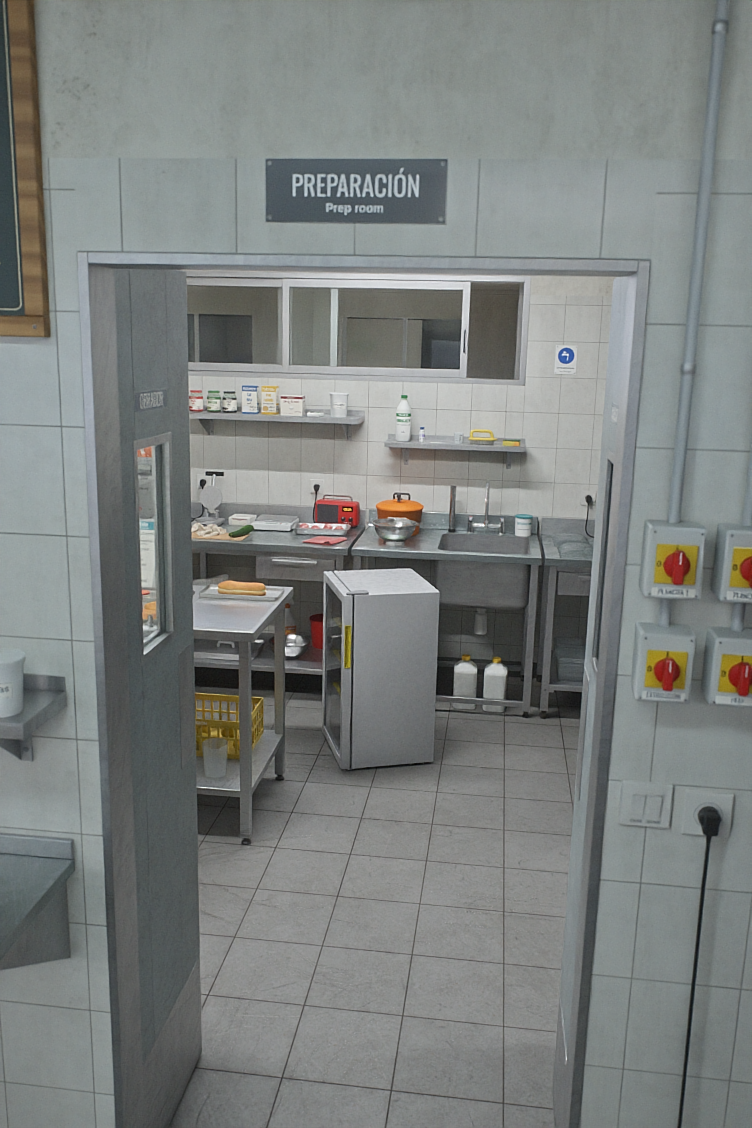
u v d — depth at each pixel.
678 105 1.489
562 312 5.388
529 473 5.607
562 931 3.322
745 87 1.472
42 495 1.758
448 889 3.561
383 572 4.780
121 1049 2.003
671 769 1.722
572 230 1.546
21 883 1.817
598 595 2.124
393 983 3.029
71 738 1.860
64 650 1.821
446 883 3.601
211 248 1.623
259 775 3.940
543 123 1.518
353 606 4.357
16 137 1.599
